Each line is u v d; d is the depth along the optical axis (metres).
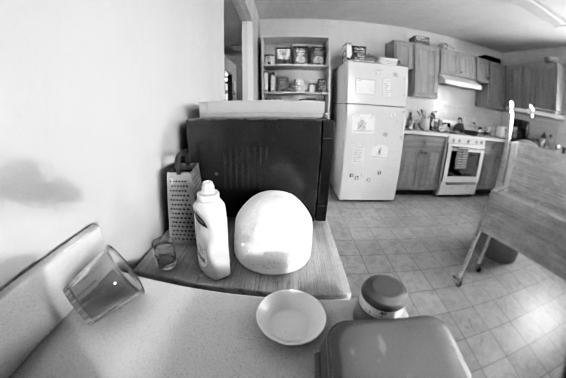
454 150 2.377
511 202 0.782
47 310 0.199
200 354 0.210
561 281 0.619
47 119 0.244
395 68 2.183
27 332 0.159
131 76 0.427
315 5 2.404
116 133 0.397
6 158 0.185
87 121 0.321
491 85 2.284
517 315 0.658
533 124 1.855
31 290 0.183
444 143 2.439
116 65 0.377
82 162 0.314
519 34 1.454
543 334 0.415
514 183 0.964
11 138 0.191
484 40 2.149
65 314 0.226
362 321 0.176
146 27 0.455
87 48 0.299
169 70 0.589
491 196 0.924
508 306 0.761
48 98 0.241
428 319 0.156
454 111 2.803
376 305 0.209
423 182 2.625
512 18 1.237
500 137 2.271
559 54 1.101
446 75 2.431
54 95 0.251
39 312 0.186
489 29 1.757
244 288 0.392
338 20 2.818
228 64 6.071
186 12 0.654
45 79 0.232
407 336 0.145
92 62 0.315
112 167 0.389
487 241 1.130
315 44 2.960
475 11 1.514
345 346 0.151
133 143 0.454
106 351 0.194
